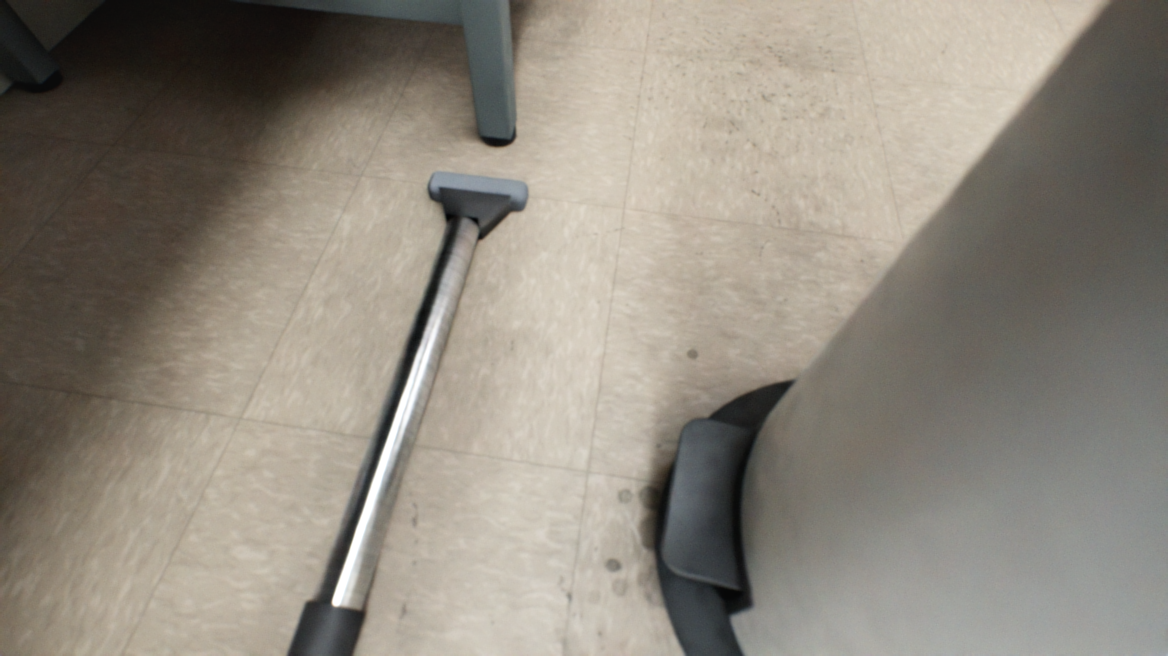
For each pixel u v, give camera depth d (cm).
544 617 40.6
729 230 60.8
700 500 38.4
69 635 39.5
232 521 43.8
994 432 15.1
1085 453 12.6
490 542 43.3
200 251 57.9
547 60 76.5
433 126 68.9
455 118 69.8
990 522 15.5
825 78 75.6
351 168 64.8
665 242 59.7
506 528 43.9
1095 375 12.3
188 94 71.3
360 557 39.4
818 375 28.7
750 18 83.0
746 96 73.2
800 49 79.0
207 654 39.0
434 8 54.7
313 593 41.2
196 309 54.1
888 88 74.6
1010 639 15.8
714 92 73.5
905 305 20.4
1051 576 14.0
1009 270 14.9
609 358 52.1
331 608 37.1
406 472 46.1
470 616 40.6
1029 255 14.3
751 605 34.4
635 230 60.5
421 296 52.0
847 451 22.9
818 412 26.6
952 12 84.9
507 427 48.3
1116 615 12.7
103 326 52.9
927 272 19.4
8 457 46.1
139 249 57.9
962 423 16.3
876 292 24.8
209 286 55.6
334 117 69.5
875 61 77.8
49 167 63.9
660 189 63.9
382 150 66.5
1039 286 13.8
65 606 40.5
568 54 77.4
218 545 42.8
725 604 39.2
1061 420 13.1
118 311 53.8
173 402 49.0
